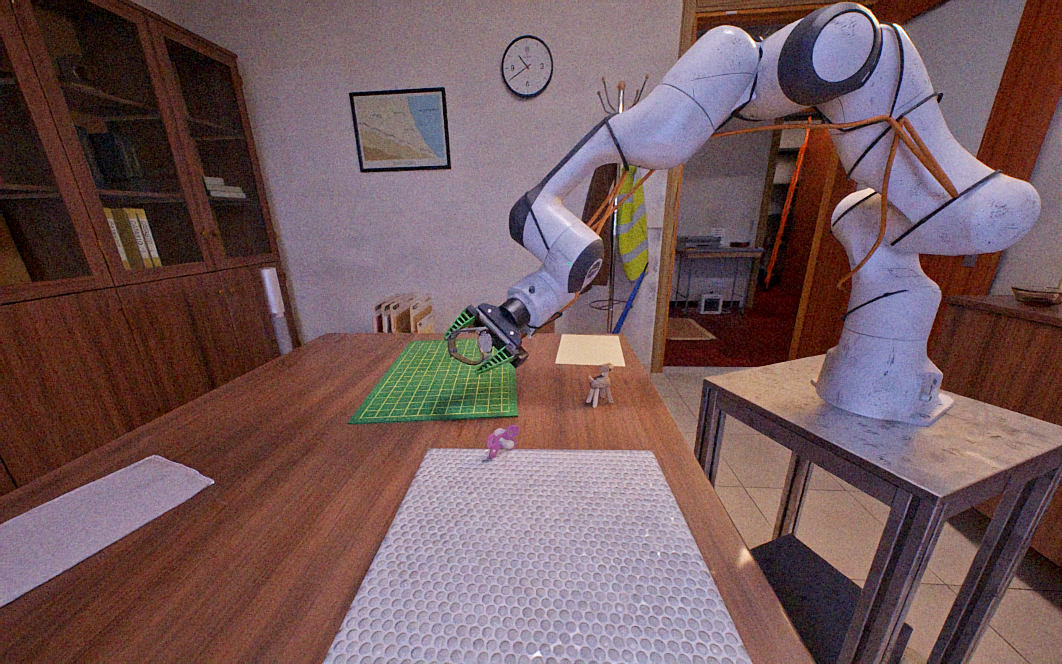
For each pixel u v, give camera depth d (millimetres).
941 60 1591
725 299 4416
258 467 535
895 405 624
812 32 430
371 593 346
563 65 2117
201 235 1952
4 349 1256
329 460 547
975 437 578
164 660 300
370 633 313
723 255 3813
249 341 2260
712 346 3136
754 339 3282
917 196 526
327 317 2730
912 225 547
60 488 502
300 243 2573
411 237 2495
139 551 401
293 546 403
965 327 1209
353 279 2622
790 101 490
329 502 465
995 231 483
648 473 498
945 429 600
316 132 2341
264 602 344
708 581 350
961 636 720
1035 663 911
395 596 343
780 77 471
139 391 1663
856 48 425
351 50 2184
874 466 525
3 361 1253
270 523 434
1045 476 599
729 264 4289
